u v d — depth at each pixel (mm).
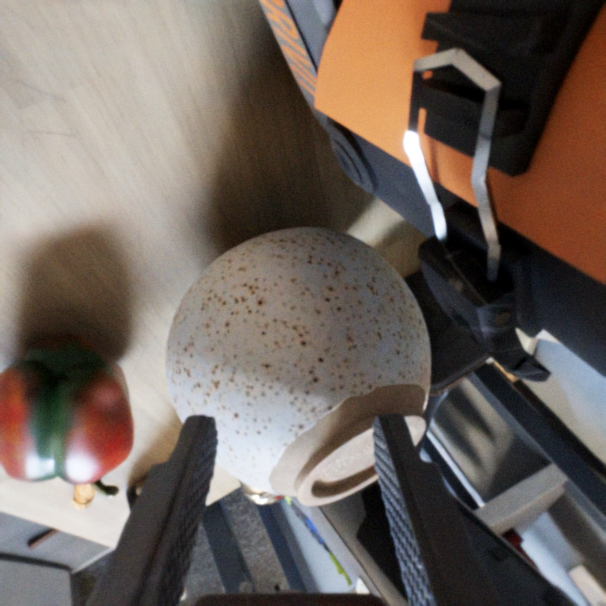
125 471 433
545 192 72
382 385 210
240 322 210
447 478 1074
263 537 3520
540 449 580
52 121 209
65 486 405
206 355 215
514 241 95
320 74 142
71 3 185
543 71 61
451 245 113
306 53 164
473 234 103
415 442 248
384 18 100
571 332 101
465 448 987
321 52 153
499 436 796
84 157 225
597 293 81
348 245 238
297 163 284
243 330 208
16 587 1986
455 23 69
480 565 120
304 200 307
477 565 119
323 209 320
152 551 124
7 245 238
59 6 185
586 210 66
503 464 841
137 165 240
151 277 293
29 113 203
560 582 880
